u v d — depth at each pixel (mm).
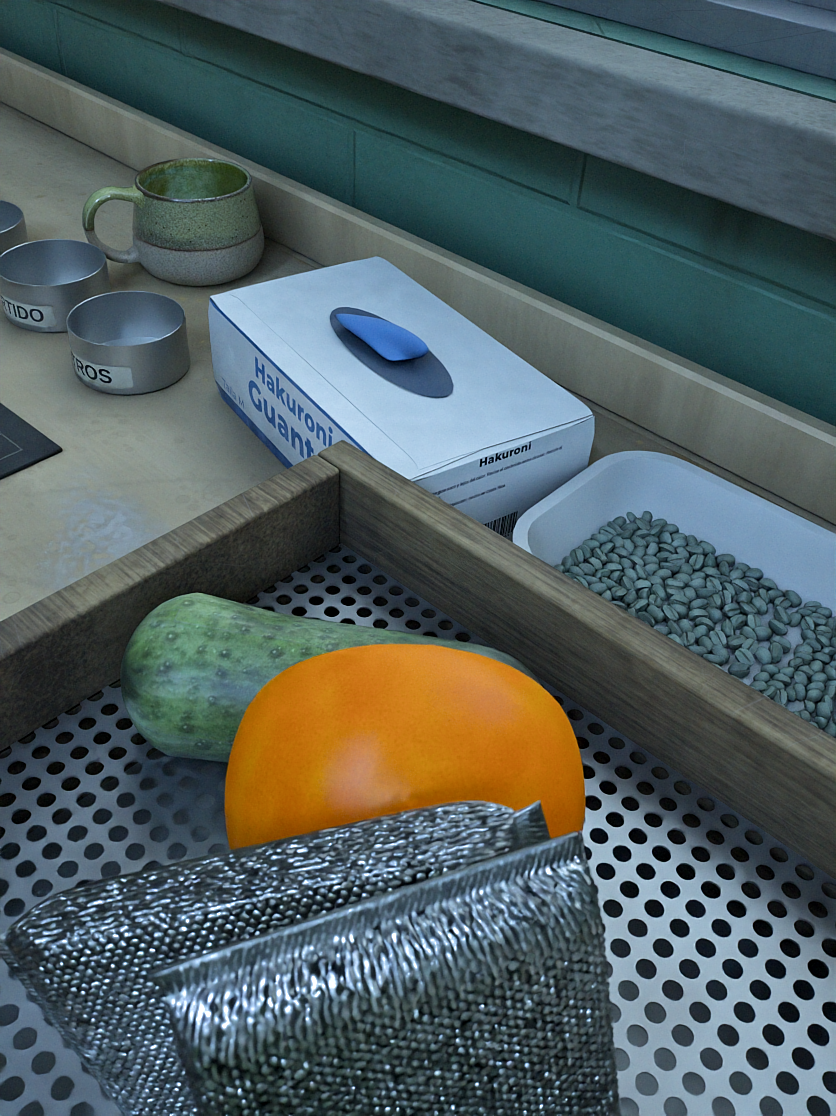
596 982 200
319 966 182
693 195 571
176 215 707
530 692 265
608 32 572
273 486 407
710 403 587
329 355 554
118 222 826
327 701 252
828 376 562
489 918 187
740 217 557
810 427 551
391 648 261
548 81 546
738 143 487
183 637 326
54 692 358
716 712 332
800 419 556
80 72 956
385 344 547
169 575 372
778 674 467
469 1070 198
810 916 319
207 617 331
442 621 417
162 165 753
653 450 615
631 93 515
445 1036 192
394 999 184
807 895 324
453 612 409
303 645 326
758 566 524
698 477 536
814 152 464
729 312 587
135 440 598
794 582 515
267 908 208
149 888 217
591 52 540
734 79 514
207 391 642
